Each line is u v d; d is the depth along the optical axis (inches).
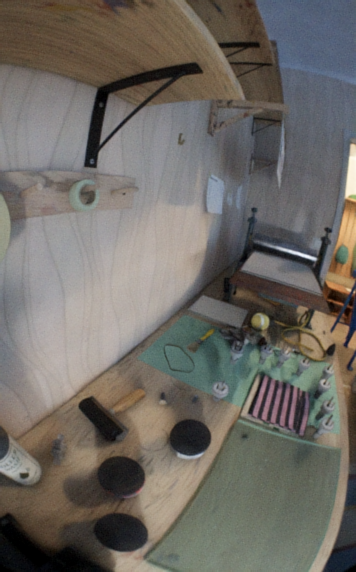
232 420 14.95
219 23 8.28
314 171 43.09
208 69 6.33
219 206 34.80
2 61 2.71
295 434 12.96
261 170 50.19
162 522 6.44
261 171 50.29
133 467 9.27
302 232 50.07
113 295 17.11
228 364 21.66
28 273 9.60
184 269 29.23
